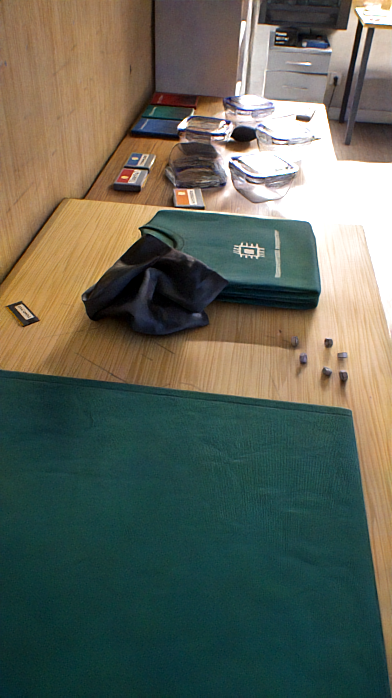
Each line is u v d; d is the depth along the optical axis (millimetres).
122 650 523
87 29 1365
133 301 873
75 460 694
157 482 673
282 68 3767
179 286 936
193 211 1169
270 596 569
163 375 830
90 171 1519
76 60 1309
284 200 1475
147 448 714
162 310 916
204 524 631
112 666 511
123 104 1809
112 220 1213
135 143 1763
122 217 1226
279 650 528
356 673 515
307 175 1616
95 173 1570
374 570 601
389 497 676
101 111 1563
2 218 1003
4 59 945
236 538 619
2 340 878
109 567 586
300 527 633
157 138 1807
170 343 890
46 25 1109
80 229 1175
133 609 553
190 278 915
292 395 808
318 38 3905
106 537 613
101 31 1483
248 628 543
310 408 781
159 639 532
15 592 561
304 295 962
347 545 618
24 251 1120
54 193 1257
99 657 517
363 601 568
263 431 745
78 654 518
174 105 2060
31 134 1093
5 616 542
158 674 508
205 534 621
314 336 920
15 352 857
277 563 598
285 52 3704
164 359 859
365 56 3660
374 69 4248
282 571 591
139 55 1965
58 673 505
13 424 736
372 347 904
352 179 3537
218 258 1032
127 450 710
